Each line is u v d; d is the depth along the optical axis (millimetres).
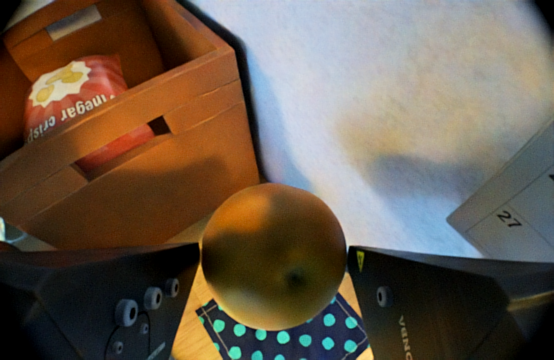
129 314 57
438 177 136
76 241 261
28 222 209
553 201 69
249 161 353
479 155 110
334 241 111
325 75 169
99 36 409
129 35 438
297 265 103
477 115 101
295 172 305
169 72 210
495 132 98
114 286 57
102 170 232
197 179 314
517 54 77
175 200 317
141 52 472
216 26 265
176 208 329
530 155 69
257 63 236
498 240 94
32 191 194
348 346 290
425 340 57
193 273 117
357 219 240
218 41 231
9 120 260
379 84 136
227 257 104
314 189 286
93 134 197
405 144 144
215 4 239
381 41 121
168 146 253
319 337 296
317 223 109
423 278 61
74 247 265
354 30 130
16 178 178
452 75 101
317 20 147
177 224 355
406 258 71
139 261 69
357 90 152
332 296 114
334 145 205
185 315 315
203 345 296
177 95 221
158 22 367
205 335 302
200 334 303
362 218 231
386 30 115
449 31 92
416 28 103
